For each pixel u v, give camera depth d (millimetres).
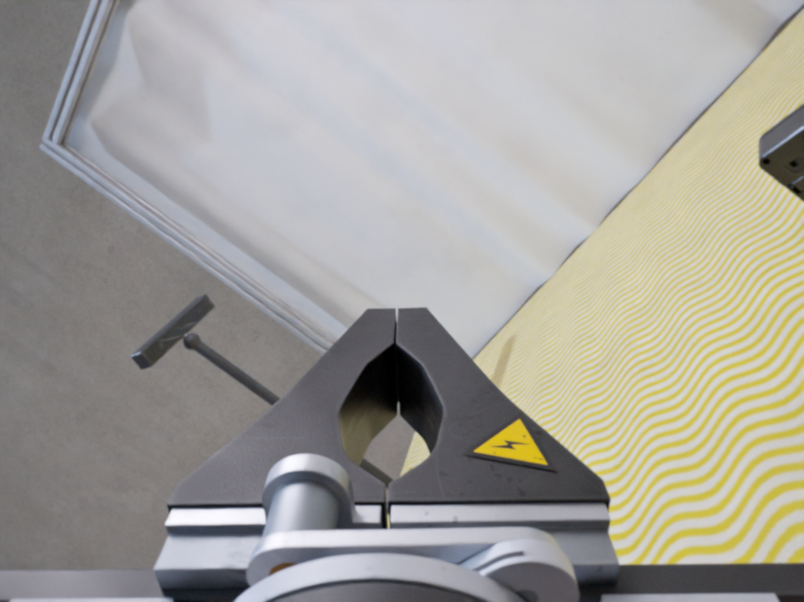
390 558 84
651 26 893
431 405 150
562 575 87
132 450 2105
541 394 750
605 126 958
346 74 1023
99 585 109
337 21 982
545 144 997
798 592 102
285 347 1793
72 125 1150
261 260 1205
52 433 2158
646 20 891
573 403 653
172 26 1052
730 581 105
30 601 106
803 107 438
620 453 510
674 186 819
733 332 482
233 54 1051
